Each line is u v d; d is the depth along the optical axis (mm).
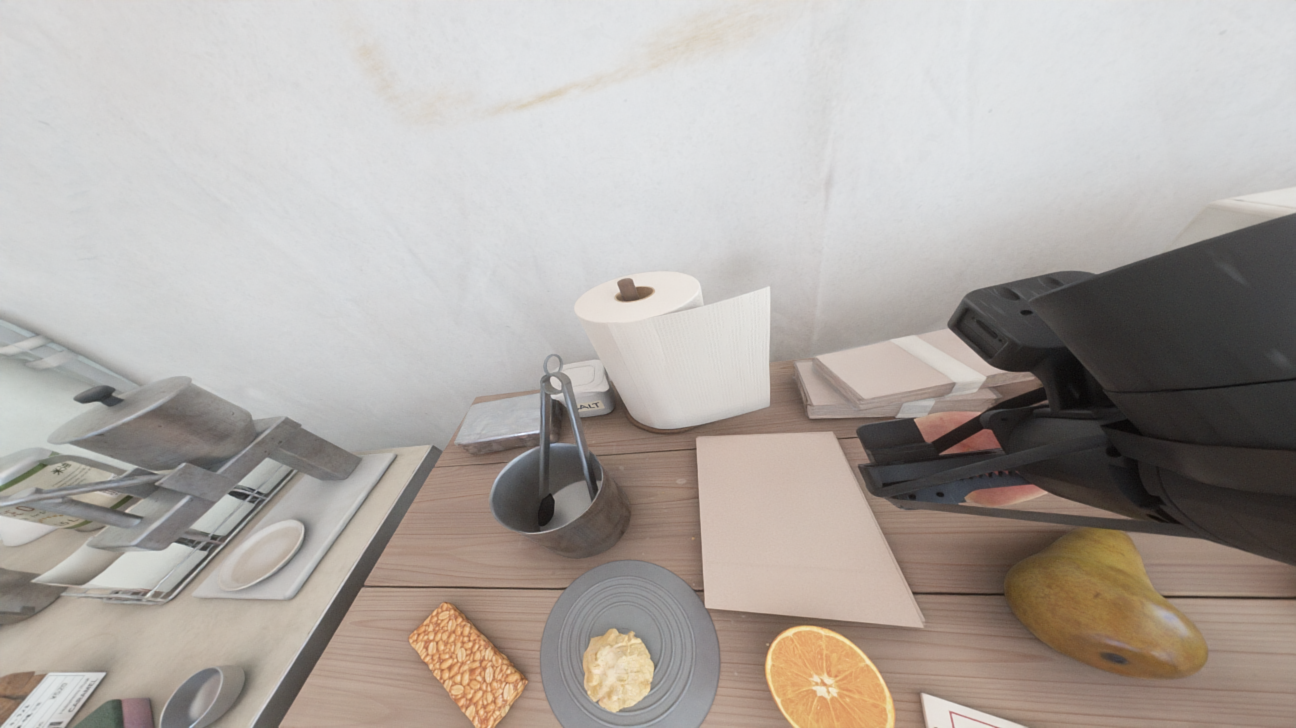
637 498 409
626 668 261
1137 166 417
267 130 408
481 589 363
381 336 689
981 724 218
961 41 344
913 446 191
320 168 437
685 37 347
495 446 513
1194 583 251
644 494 411
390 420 933
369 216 484
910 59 352
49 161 463
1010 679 234
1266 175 411
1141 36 341
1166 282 83
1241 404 79
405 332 673
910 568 296
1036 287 155
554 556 374
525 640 316
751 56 357
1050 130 400
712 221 489
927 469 177
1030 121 395
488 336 681
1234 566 254
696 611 303
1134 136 396
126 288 624
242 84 380
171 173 453
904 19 331
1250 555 256
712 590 303
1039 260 513
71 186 491
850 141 407
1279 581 243
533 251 522
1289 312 72
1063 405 147
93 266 589
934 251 509
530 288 581
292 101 389
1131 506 119
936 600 275
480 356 723
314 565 427
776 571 304
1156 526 112
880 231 482
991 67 360
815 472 371
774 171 437
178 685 352
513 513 360
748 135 410
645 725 252
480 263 547
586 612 320
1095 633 205
